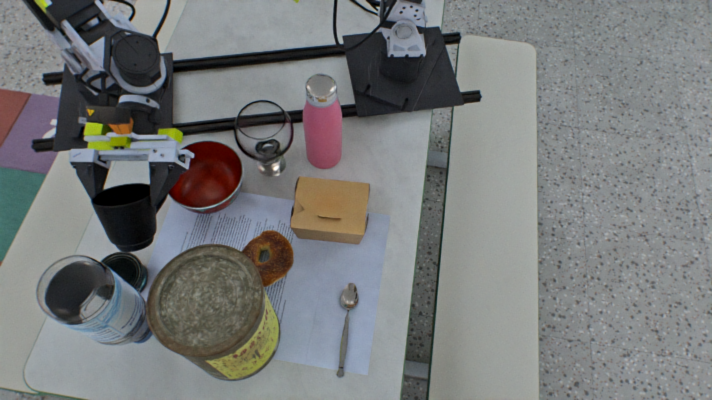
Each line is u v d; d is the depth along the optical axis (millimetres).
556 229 1699
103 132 768
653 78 2018
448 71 1109
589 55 2065
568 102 1949
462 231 1258
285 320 874
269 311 735
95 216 954
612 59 2058
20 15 2077
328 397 819
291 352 849
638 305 1585
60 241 1215
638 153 1850
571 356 1507
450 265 1216
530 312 1168
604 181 1791
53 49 1998
